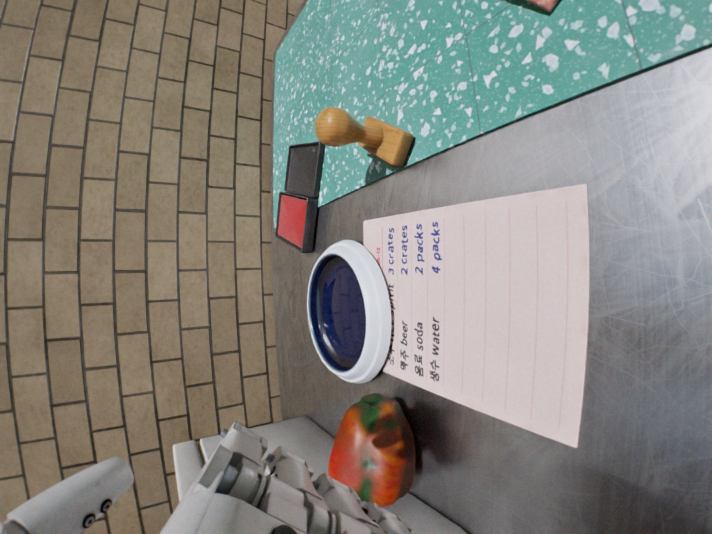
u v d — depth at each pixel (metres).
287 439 0.375
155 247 0.475
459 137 0.218
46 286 0.378
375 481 0.218
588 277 0.151
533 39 0.166
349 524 0.067
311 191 0.409
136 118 0.461
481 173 0.207
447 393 0.232
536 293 0.176
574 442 0.153
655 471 0.121
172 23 0.495
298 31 0.467
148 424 0.444
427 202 0.249
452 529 0.213
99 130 0.428
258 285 0.575
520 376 0.183
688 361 0.114
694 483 0.107
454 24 0.214
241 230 0.563
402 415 0.255
